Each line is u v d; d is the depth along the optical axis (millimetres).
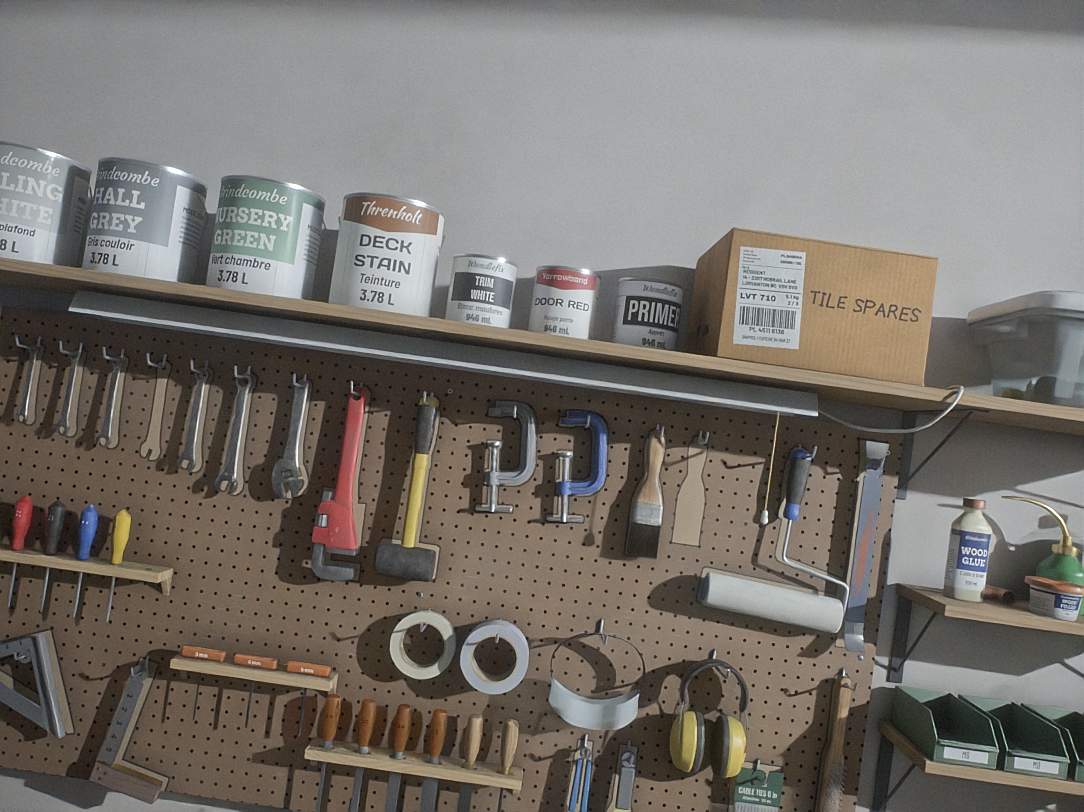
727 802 1448
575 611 1459
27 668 1463
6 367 1479
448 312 1354
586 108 1532
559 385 1471
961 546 1387
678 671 1455
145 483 1471
